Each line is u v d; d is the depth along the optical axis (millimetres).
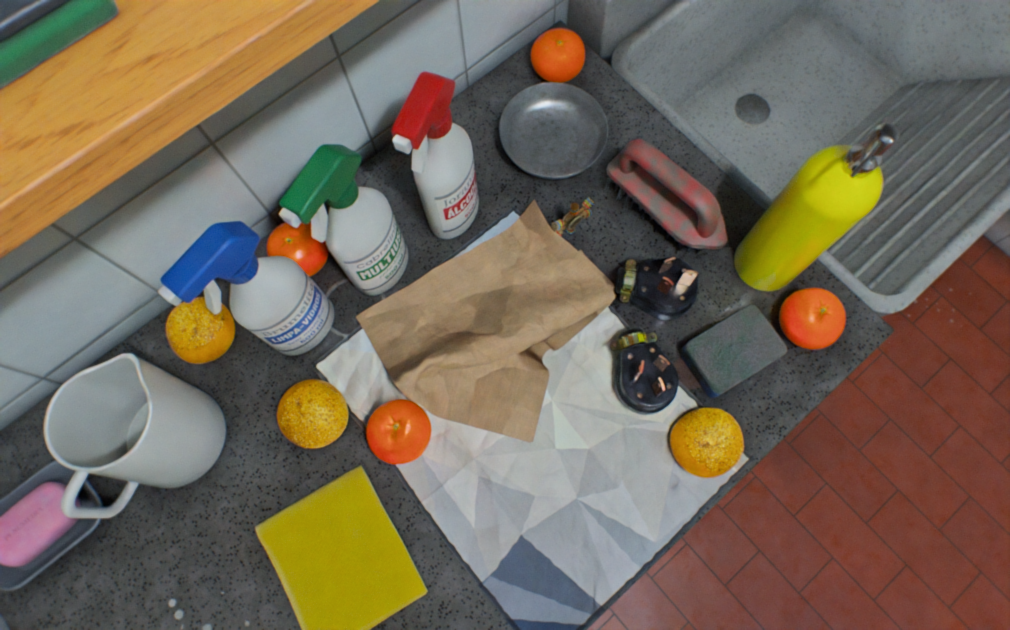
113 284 681
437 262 774
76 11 278
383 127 797
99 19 286
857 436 1581
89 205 584
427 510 693
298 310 654
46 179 272
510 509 692
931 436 1579
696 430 679
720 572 1496
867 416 1595
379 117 776
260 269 590
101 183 292
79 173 280
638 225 785
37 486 693
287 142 699
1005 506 1532
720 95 1149
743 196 795
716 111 1140
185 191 651
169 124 293
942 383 1616
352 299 762
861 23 1145
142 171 596
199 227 706
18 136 276
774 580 1490
